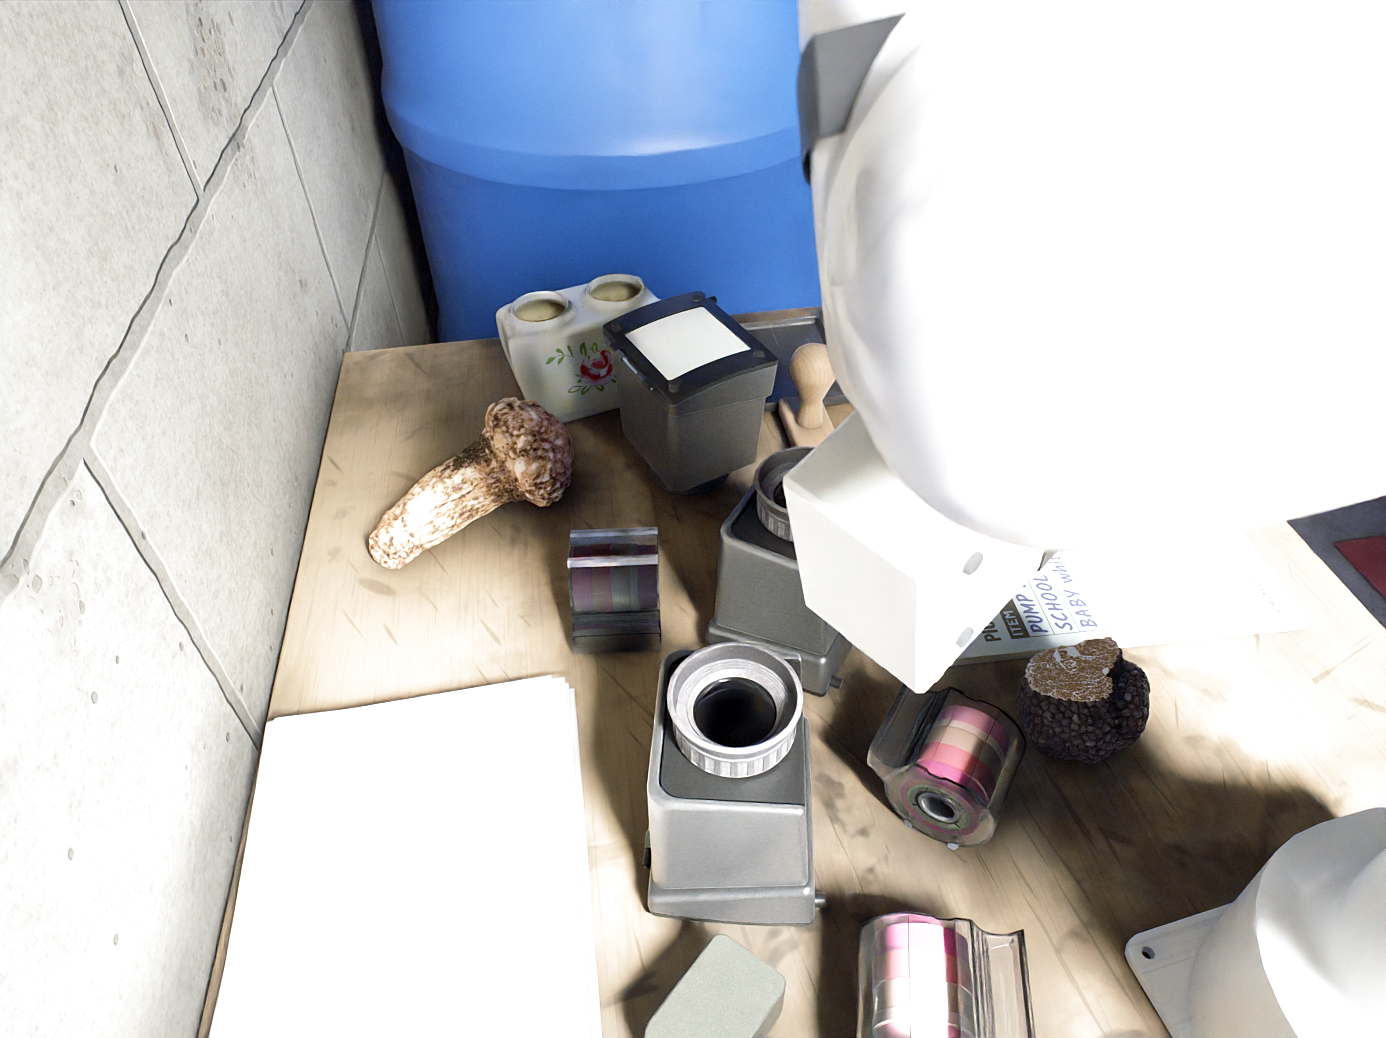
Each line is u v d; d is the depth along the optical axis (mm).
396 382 707
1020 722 480
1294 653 511
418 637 524
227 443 493
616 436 656
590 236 849
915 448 112
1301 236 79
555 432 569
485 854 406
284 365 604
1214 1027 350
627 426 608
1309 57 74
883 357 109
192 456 448
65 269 356
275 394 579
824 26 126
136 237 417
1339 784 452
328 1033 353
